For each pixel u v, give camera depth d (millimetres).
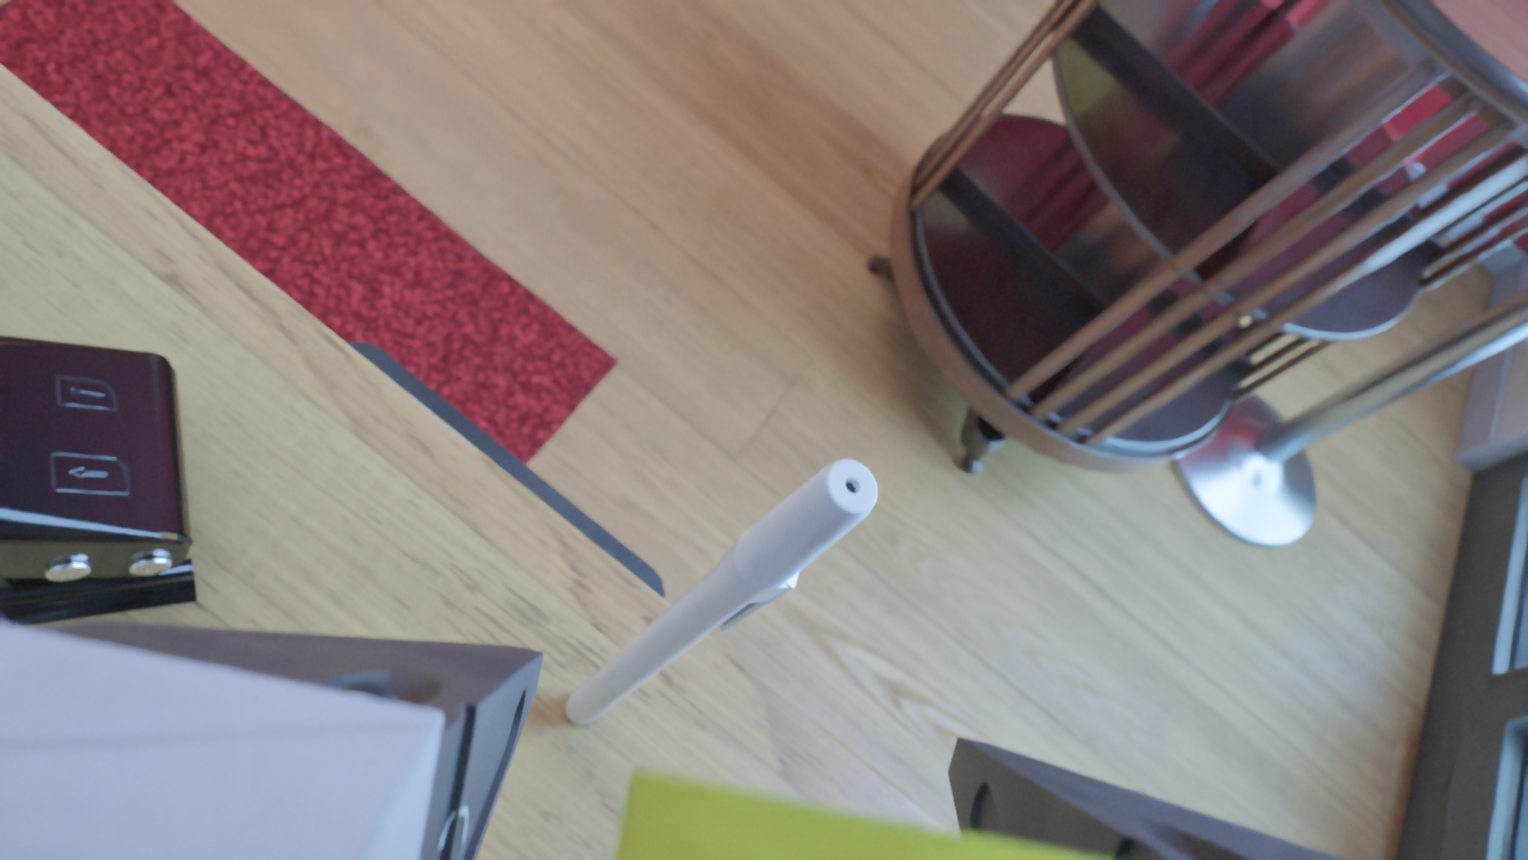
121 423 230
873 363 1542
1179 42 1254
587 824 265
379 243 1325
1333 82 1095
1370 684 1639
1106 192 1100
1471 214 1226
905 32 1881
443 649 117
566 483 1289
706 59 1673
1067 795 106
